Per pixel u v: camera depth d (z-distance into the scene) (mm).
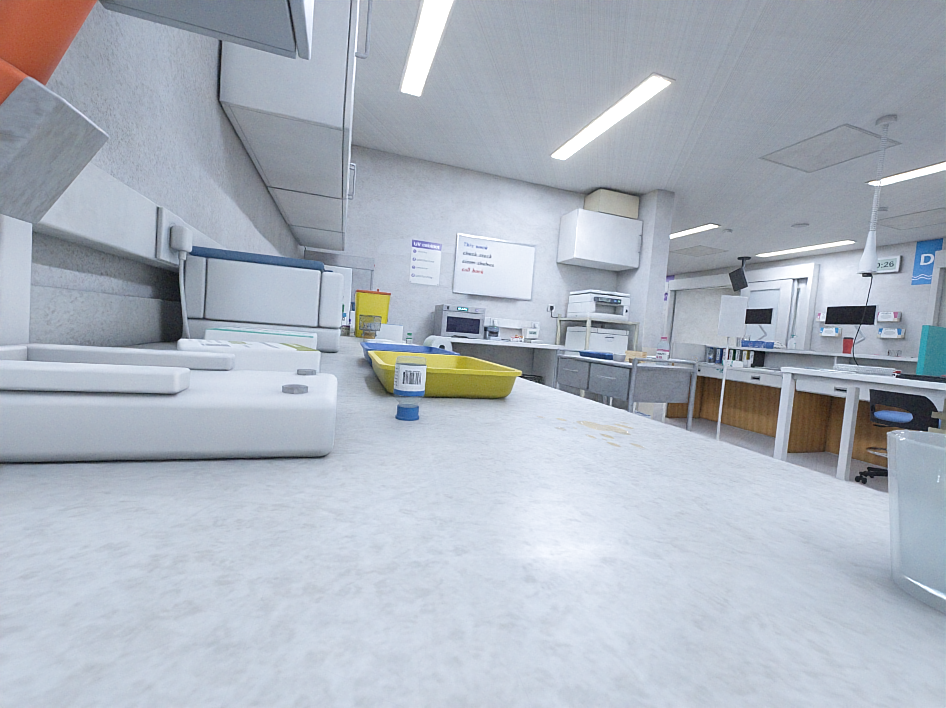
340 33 1097
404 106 3002
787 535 152
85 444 164
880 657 93
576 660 85
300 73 1074
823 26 1978
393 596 100
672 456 249
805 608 108
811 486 213
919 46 2053
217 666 76
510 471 198
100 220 497
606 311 4211
